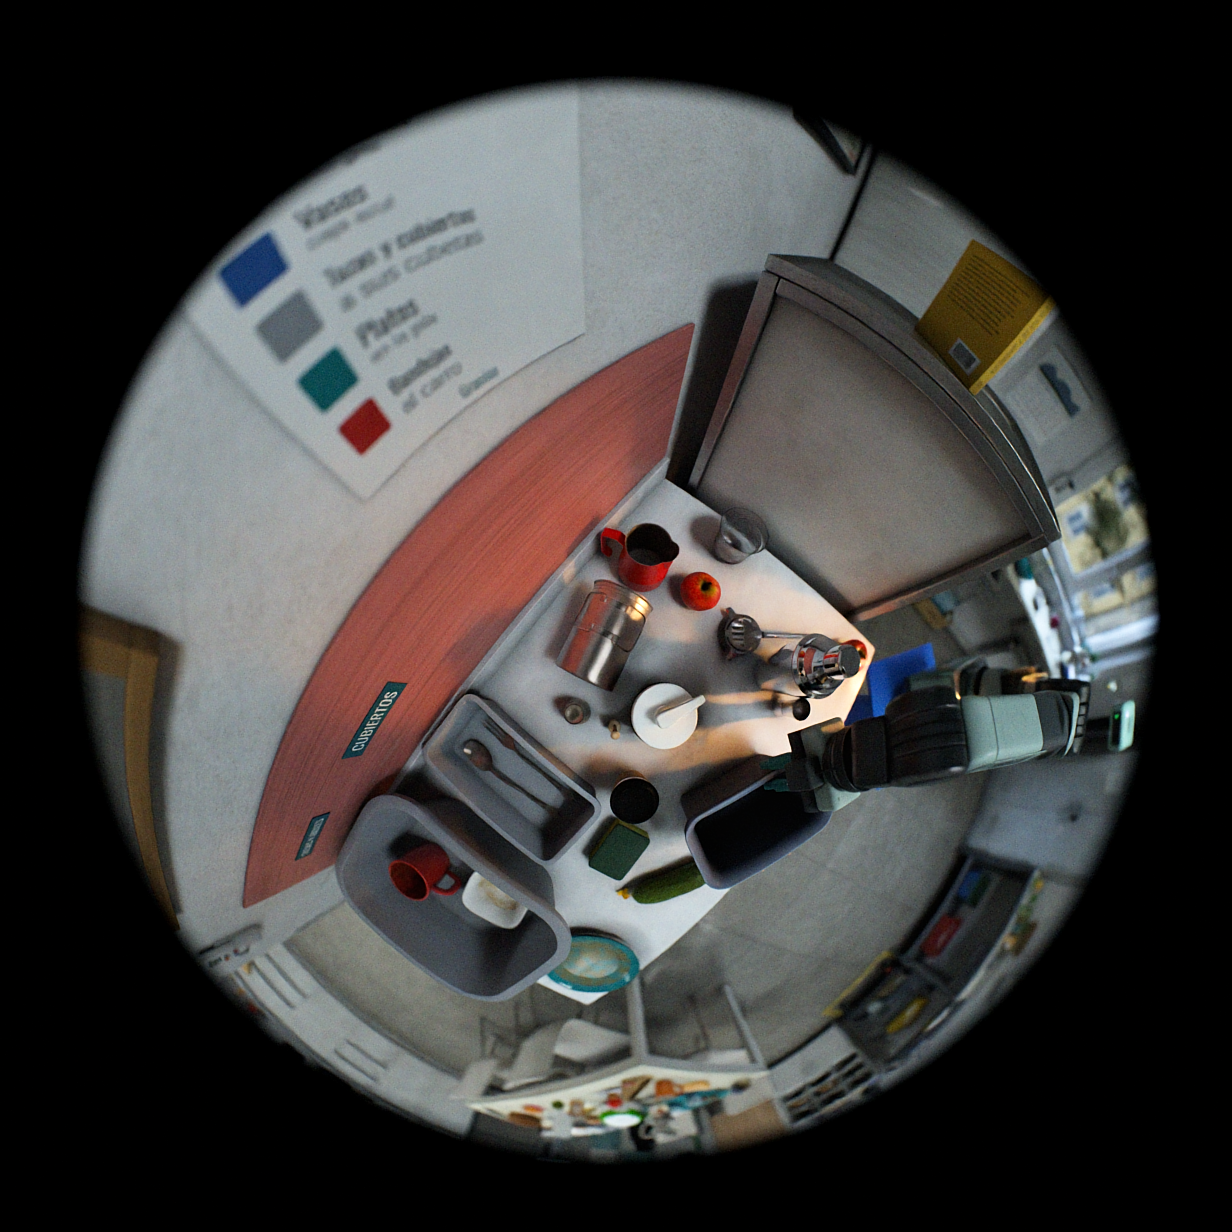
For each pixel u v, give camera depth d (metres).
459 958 0.285
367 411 0.103
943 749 0.127
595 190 0.066
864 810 1.222
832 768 0.226
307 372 0.061
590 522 0.459
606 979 0.341
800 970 0.940
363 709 0.239
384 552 0.180
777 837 0.336
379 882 0.321
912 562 0.341
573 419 0.252
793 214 0.141
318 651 0.163
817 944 0.996
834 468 0.341
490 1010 0.837
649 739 0.385
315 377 0.066
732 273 0.222
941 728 0.135
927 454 0.214
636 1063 0.332
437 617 0.278
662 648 0.508
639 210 0.094
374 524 0.158
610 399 0.272
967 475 0.183
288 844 0.174
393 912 0.290
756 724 0.482
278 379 0.050
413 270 0.061
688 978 0.979
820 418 0.295
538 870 0.390
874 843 1.164
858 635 0.522
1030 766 0.781
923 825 1.162
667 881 0.388
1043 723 0.085
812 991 0.855
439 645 0.311
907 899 1.011
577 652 0.411
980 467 0.161
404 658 0.264
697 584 0.473
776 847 0.320
